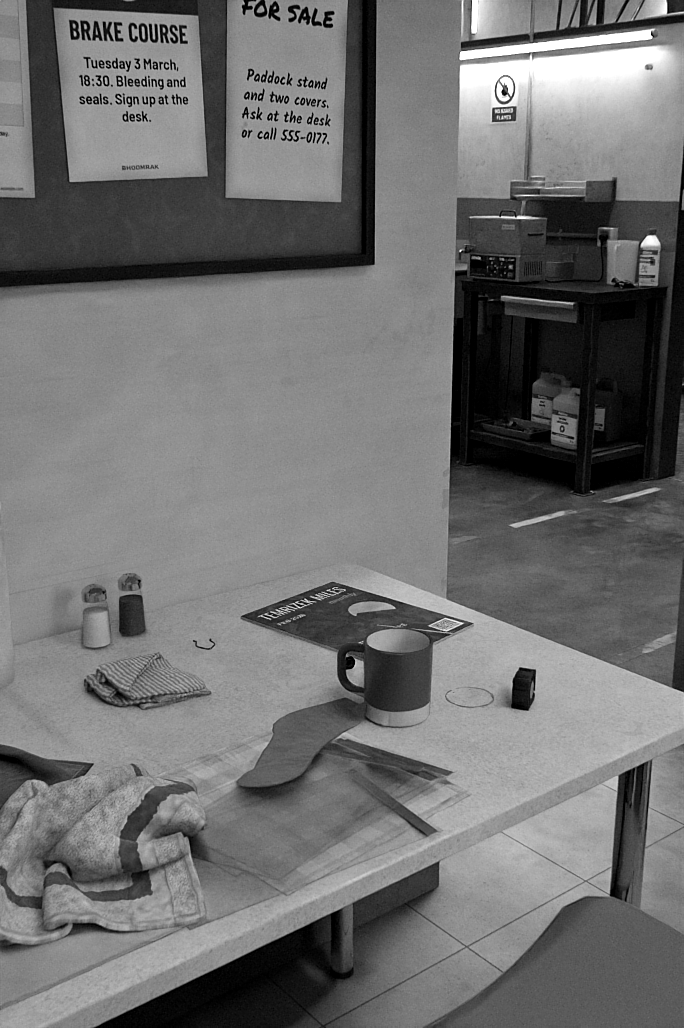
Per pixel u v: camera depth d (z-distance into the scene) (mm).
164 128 1572
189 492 1732
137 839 1052
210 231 1652
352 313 1852
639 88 5105
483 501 5031
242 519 1804
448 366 2009
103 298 1577
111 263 1568
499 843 2448
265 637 1619
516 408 6010
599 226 5401
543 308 5109
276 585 1825
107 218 1550
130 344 1618
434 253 1933
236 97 1630
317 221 1764
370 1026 1920
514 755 1288
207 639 1612
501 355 6028
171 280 1636
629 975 1342
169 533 1726
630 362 5397
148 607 1731
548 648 1581
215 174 1637
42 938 968
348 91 1748
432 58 1841
